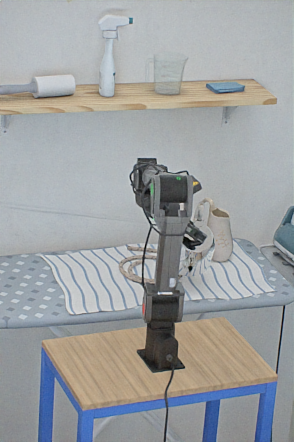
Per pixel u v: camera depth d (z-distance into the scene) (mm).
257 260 3502
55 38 3305
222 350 2954
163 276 2784
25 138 3390
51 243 3540
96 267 3392
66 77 3257
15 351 3642
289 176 3691
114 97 3293
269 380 2863
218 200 3650
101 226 3567
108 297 3236
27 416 3743
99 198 3530
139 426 3882
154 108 3282
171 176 2735
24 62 3305
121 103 3252
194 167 3583
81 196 3510
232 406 3961
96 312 3162
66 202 3503
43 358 2943
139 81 3426
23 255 3431
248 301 3280
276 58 3525
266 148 3630
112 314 3168
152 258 3454
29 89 3223
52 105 3201
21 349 3646
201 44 3439
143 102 3271
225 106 3532
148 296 2806
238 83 3477
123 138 3479
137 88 3375
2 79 3305
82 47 3338
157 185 2712
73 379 2791
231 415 3974
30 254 3440
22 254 3439
